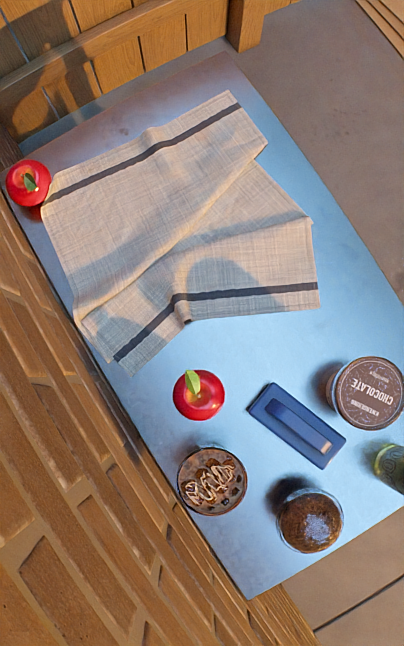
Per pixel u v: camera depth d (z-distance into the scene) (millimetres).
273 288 789
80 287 790
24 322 530
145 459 714
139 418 772
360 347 782
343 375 673
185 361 780
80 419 523
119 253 795
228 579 747
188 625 427
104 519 410
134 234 798
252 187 806
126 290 781
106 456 536
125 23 1217
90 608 282
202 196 791
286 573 747
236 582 746
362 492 759
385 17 1607
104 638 271
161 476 747
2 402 353
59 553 296
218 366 779
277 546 752
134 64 1486
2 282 525
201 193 792
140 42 1393
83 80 1422
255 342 783
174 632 384
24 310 558
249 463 765
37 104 1404
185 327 785
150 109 822
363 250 797
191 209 789
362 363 674
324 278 792
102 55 1357
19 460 323
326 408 773
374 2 1614
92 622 272
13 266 618
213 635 482
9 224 737
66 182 807
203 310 786
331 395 722
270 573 747
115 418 691
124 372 779
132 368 776
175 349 782
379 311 787
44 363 516
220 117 818
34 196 750
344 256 796
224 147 804
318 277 793
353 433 769
